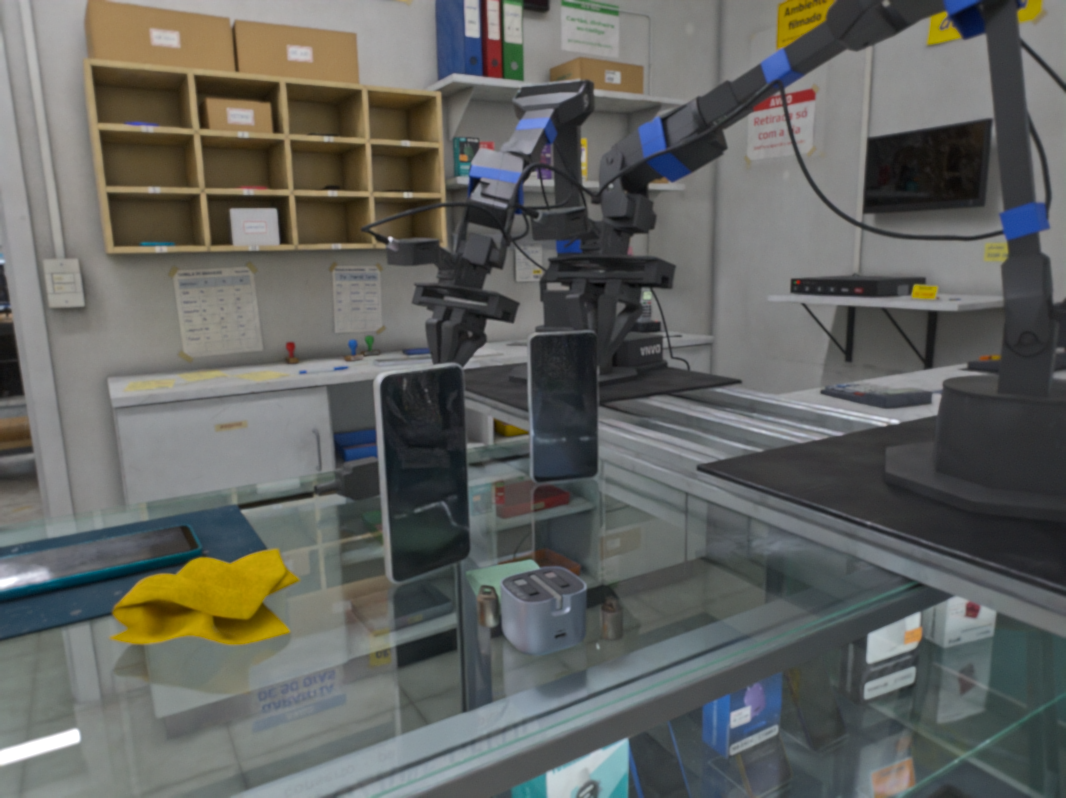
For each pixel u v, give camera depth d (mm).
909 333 2321
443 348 849
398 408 551
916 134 2151
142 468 1728
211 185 2024
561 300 1191
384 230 2286
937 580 541
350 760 386
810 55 661
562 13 2489
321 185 2171
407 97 2080
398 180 2284
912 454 693
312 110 2126
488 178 880
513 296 2562
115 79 1798
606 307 775
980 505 563
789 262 2683
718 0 2812
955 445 620
